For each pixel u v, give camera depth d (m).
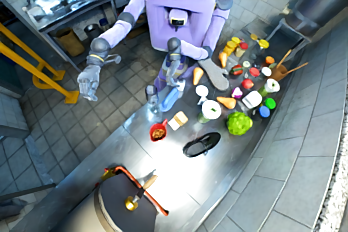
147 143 0.619
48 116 1.543
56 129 1.481
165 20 0.654
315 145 0.270
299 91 0.526
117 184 0.400
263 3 1.001
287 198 0.239
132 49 2.022
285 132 0.427
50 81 1.210
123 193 0.382
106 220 0.234
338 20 0.606
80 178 0.539
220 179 0.564
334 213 0.155
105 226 0.228
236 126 0.556
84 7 1.146
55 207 0.480
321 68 0.469
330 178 0.189
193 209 0.513
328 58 0.463
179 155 0.603
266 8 1.014
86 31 1.643
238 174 0.492
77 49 1.589
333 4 0.469
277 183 0.297
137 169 0.572
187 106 0.696
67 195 0.505
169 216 0.500
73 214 0.271
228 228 0.311
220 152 0.612
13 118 1.310
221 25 0.592
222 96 0.728
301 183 0.236
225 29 1.533
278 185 0.289
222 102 0.688
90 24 1.646
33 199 0.899
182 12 0.558
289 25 0.698
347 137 0.210
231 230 0.297
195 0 0.484
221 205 0.428
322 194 0.182
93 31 1.587
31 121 1.503
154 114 0.673
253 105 0.628
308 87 0.475
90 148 1.421
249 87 0.711
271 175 0.338
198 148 0.584
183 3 0.504
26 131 1.384
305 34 0.666
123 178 0.486
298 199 0.216
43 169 1.286
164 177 0.564
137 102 1.659
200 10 0.515
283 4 0.891
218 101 0.715
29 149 1.360
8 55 0.761
